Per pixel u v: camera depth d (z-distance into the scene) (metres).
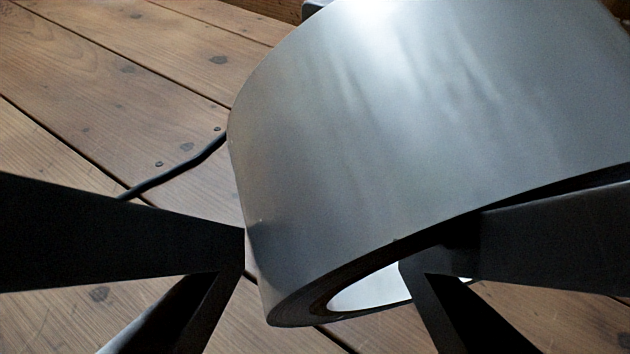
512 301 0.282
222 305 0.088
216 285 0.084
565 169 0.061
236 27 0.618
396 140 0.069
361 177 0.070
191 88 0.488
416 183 0.066
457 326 0.070
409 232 0.064
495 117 0.065
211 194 0.357
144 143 0.409
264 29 0.614
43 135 0.417
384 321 0.271
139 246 0.054
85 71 0.516
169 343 0.067
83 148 0.403
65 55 0.548
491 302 0.282
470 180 0.063
